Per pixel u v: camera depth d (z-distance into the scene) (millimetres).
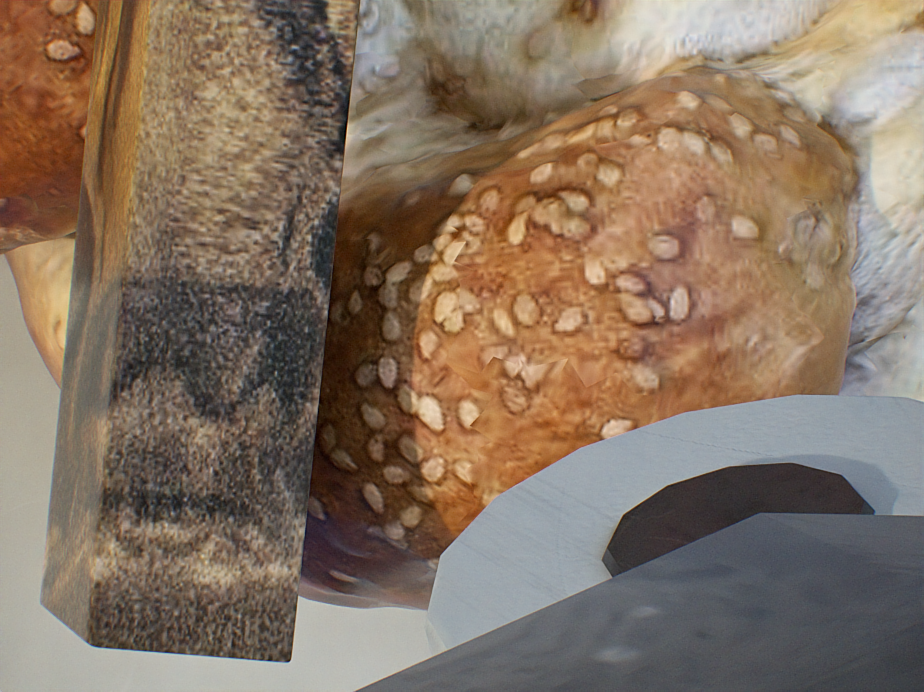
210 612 235
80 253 244
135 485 231
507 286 241
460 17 262
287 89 233
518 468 244
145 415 231
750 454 108
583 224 240
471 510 247
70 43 250
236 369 233
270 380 235
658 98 249
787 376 246
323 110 234
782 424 110
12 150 255
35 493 311
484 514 109
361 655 304
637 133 245
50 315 286
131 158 229
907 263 257
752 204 244
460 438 244
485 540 107
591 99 259
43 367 314
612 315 239
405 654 304
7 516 311
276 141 233
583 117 250
